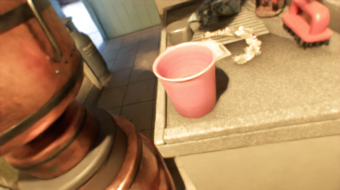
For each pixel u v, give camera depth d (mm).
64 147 426
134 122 1354
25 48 268
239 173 418
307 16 433
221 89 387
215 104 358
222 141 314
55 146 412
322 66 352
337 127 283
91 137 496
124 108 1510
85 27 3994
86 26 4036
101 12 2598
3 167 995
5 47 247
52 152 412
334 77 326
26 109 285
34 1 268
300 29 403
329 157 359
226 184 465
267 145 332
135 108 1469
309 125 281
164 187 688
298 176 424
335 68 340
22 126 289
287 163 380
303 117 268
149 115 1362
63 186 431
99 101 1695
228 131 293
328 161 370
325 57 367
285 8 565
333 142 321
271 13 532
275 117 278
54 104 321
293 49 413
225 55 471
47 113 314
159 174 721
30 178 479
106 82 1918
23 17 266
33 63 279
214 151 348
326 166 385
